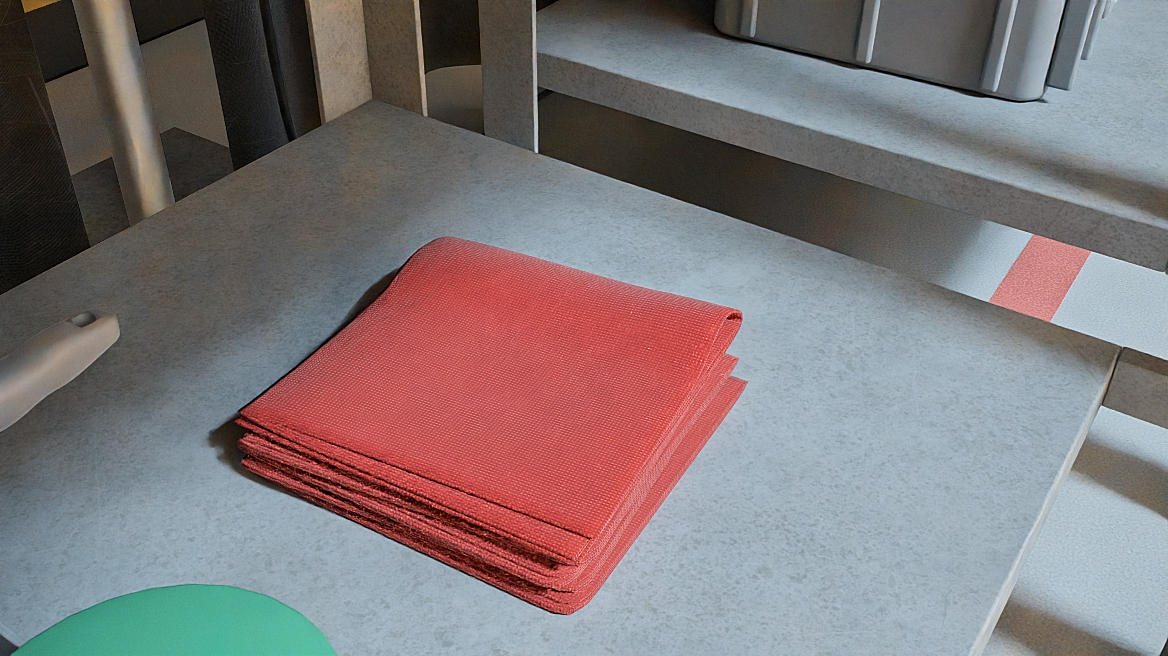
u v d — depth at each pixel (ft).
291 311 1.955
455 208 2.232
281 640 1.064
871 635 1.421
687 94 2.662
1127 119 2.564
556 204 2.247
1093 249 2.301
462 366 1.683
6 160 2.733
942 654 1.399
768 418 1.745
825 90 2.671
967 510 1.593
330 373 1.661
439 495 1.471
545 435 1.556
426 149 2.424
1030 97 2.609
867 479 1.641
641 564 1.510
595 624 1.431
